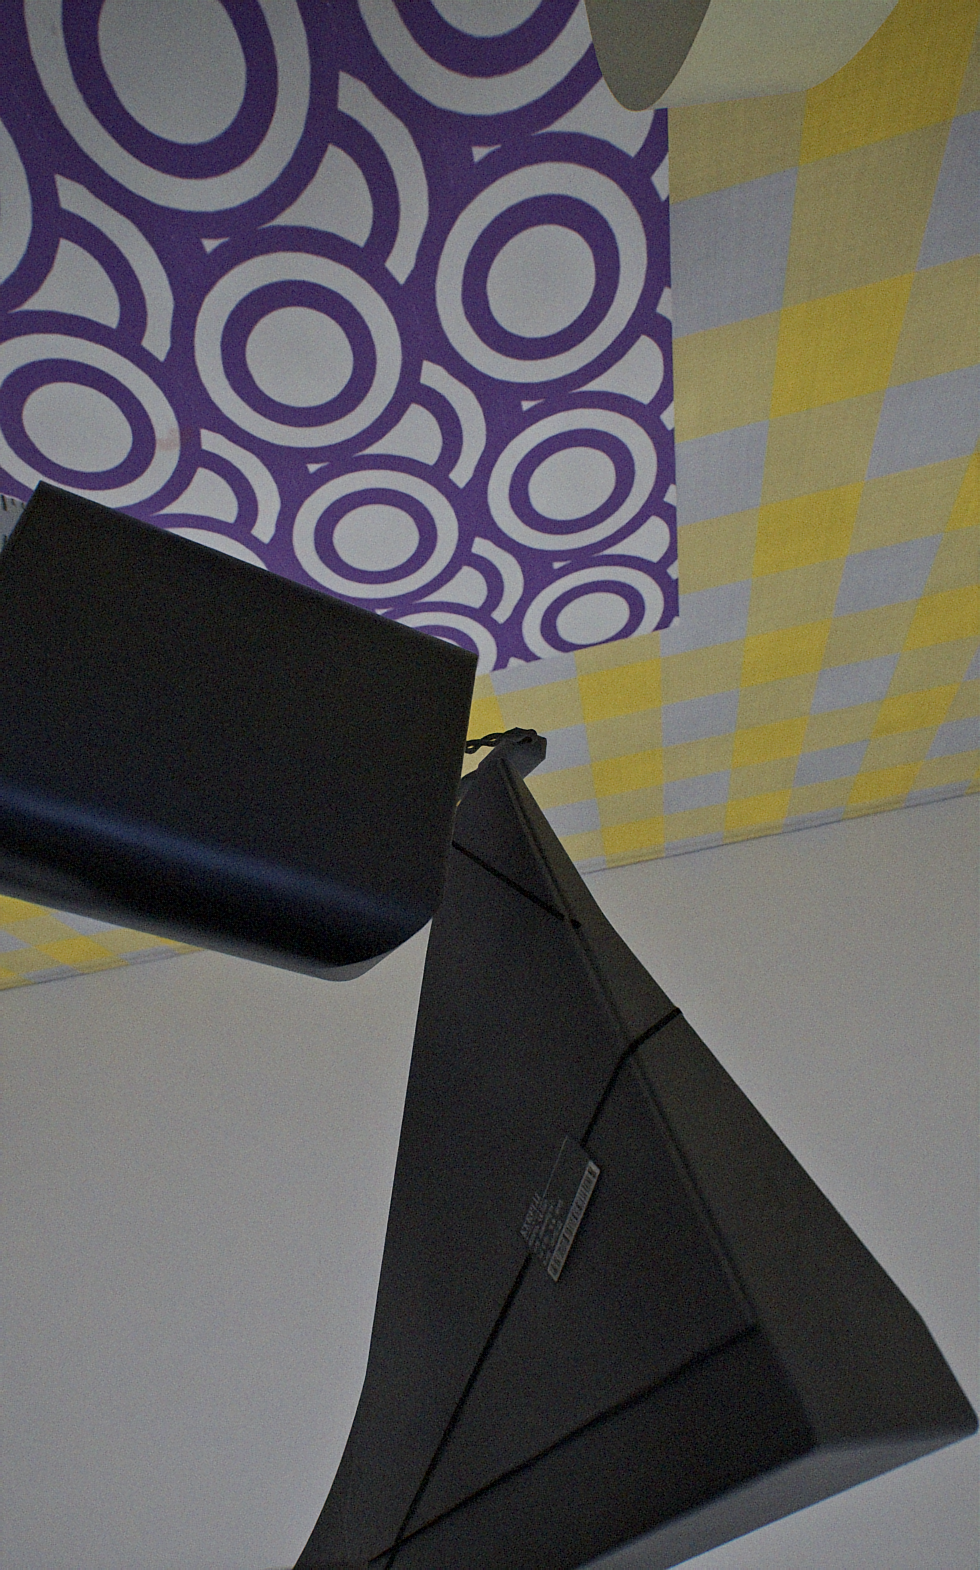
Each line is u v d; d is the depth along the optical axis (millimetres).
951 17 196
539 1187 86
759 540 326
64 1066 573
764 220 227
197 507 280
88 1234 516
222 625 92
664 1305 71
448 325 238
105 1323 489
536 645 359
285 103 191
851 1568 376
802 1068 476
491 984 101
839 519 322
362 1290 470
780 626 371
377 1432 101
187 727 86
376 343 240
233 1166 517
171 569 92
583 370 255
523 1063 93
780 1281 69
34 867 77
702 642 374
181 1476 445
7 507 93
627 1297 74
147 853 79
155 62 183
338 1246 483
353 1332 461
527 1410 81
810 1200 78
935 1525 377
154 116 190
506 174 208
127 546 91
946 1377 70
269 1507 431
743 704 418
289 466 271
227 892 82
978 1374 398
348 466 273
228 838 83
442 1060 107
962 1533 374
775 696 416
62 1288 504
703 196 221
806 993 495
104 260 214
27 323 224
